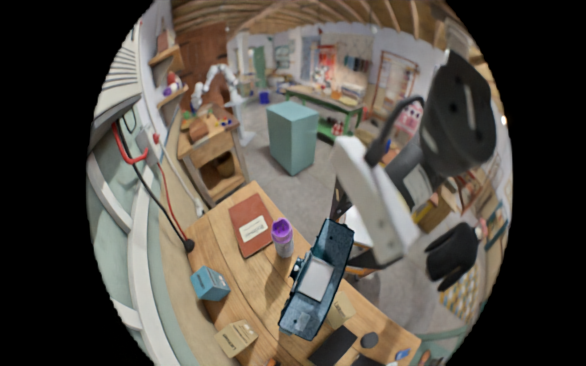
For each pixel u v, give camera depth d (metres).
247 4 1.424
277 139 1.562
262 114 3.146
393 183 0.108
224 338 0.144
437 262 0.673
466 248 0.346
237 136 1.054
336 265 0.161
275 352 0.197
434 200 0.813
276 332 0.240
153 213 0.217
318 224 1.277
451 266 0.473
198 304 0.228
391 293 0.782
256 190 0.569
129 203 0.111
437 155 0.053
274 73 6.154
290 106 1.476
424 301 0.606
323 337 0.232
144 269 0.082
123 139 0.081
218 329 0.210
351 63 3.242
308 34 3.746
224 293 0.278
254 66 5.454
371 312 0.264
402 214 0.064
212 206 1.174
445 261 0.570
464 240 0.394
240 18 2.078
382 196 0.069
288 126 1.258
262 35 4.587
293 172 1.627
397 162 0.111
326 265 0.159
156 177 0.301
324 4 1.622
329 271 0.154
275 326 0.253
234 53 4.327
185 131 0.949
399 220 0.060
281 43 4.884
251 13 1.892
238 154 1.154
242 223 0.448
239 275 0.341
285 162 1.647
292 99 4.128
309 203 1.437
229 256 0.376
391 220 0.060
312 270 0.156
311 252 0.183
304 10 2.147
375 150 0.076
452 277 0.431
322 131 2.118
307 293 0.140
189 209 0.620
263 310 0.281
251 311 0.274
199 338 0.125
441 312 0.396
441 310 0.414
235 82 1.575
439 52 0.977
